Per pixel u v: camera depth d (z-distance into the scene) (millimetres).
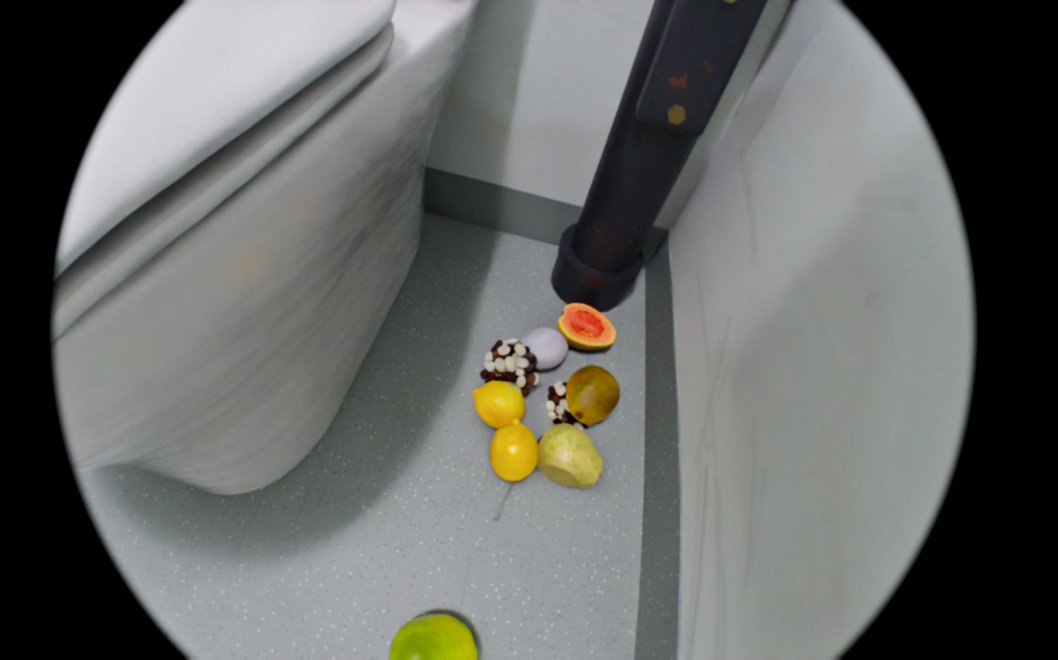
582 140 617
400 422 532
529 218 751
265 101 141
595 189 561
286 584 401
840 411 248
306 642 372
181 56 133
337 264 328
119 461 213
